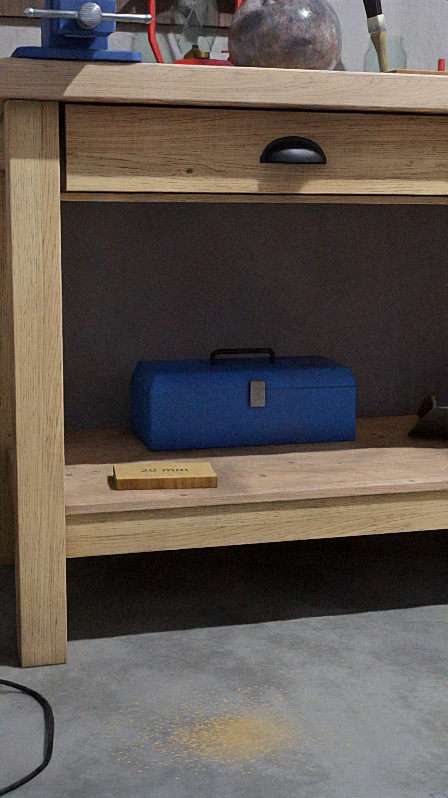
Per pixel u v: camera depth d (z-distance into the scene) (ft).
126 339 7.250
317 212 7.440
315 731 4.830
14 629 5.907
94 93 4.868
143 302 7.235
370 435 7.003
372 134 5.440
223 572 6.825
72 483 5.783
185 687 5.242
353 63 7.316
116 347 7.242
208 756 4.606
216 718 4.938
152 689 5.217
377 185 5.496
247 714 4.979
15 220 5.022
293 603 6.325
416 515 5.945
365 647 5.726
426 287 7.757
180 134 5.187
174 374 6.493
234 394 6.576
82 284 7.106
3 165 6.173
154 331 7.291
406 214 7.615
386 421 7.436
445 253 7.748
